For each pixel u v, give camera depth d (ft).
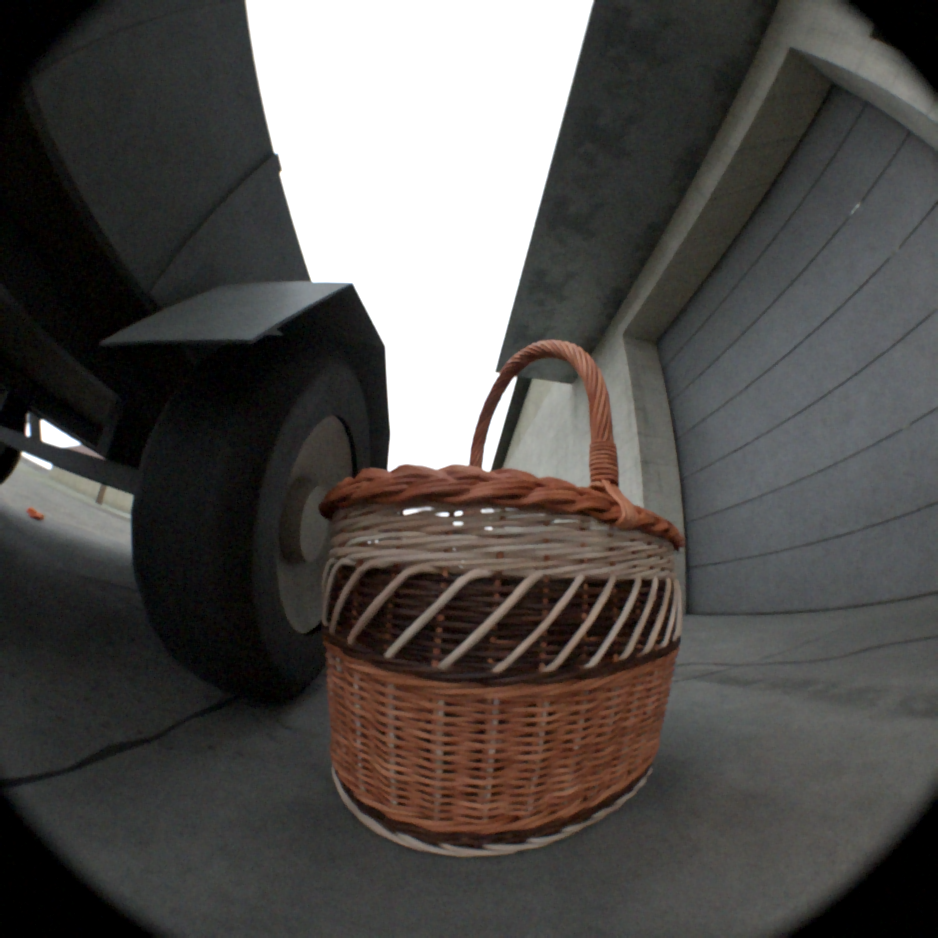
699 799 0.529
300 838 0.389
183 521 0.742
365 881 0.303
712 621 5.084
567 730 0.592
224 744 0.675
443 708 0.555
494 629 0.632
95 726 0.375
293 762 0.727
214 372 0.972
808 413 4.553
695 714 1.216
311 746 0.869
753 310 5.940
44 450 1.416
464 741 0.542
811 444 4.450
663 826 0.456
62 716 0.298
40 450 1.407
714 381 7.534
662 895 0.209
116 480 1.469
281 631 1.082
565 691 0.591
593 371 1.105
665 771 0.753
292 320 1.668
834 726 0.567
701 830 0.385
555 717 0.577
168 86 0.445
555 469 16.542
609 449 0.972
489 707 0.558
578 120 5.256
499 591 0.660
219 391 0.916
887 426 2.757
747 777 0.545
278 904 0.167
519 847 0.443
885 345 2.679
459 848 0.432
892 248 2.065
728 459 6.898
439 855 0.429
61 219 0.526
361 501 0.825
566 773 0.556
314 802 0.552
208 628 0.746
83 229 0.626
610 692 0.651
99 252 0.761
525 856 0.430
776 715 0.903
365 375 2.236
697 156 5.239
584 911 0.221
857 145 1.826
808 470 4.477
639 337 10.420
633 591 0.769
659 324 9.686
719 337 7.267
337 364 1.481
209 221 1.024
